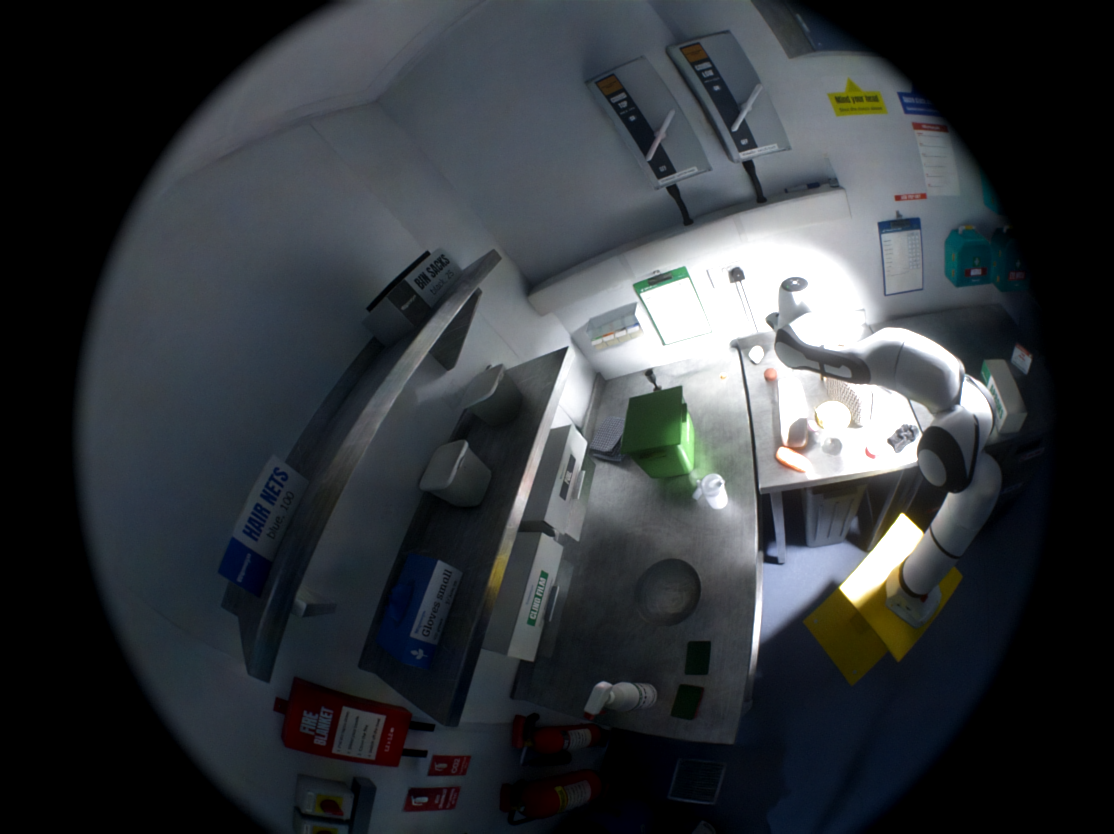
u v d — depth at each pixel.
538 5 0.413
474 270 0.680
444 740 0.665
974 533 0.266
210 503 0.393
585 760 1.103
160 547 0.273
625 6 0.389
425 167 0.936
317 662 0.493
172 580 0.279
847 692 0.876
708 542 0.953
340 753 0.405
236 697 0.302
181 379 0.353
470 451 0.898
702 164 0.742
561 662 0.955
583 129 0.811
